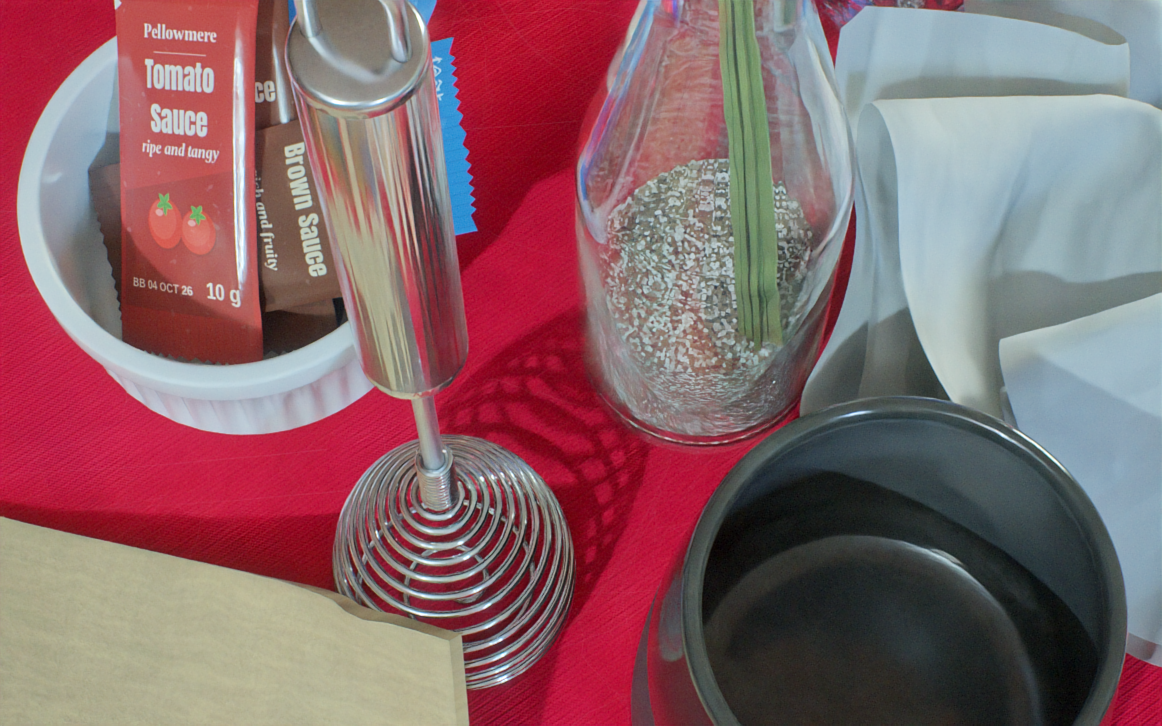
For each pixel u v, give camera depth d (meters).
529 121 0.591
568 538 0.525
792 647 0.537
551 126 0.591
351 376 0.550
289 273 0.535
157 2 0.535
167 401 0.544
